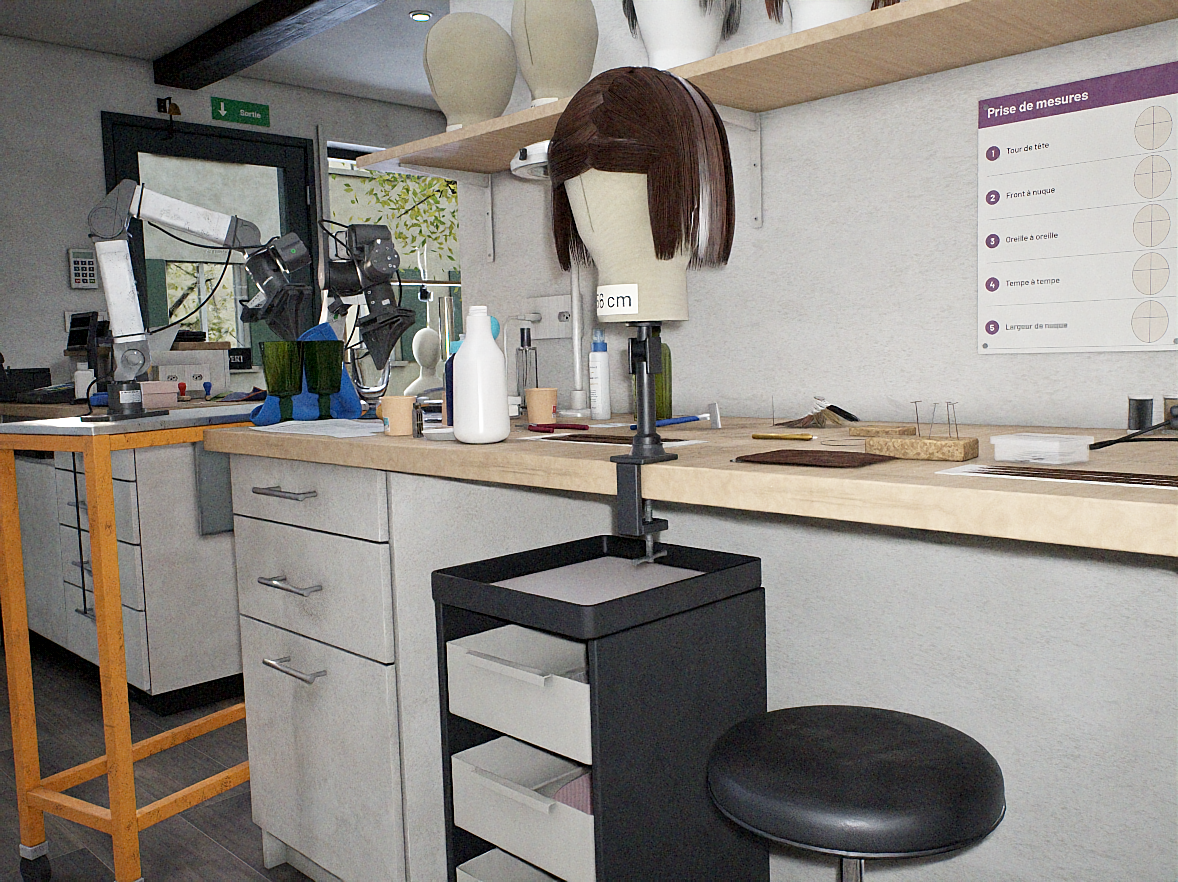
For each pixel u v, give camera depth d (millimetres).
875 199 1629
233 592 3094
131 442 1843
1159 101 1328
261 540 1931
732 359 1857
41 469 3408
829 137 1678
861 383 1675
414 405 1603
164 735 2274
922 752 1194
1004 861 1570
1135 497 809
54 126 4388
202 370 3568
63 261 4436
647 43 1680
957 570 1584
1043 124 1434
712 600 1541
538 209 2189
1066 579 1468
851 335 1680
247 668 2020
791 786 1120
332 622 1769
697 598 1514
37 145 4345
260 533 1932
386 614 1656
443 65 2022
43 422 1953
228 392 3344
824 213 1697
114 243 1958
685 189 1072
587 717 1393
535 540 1863
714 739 1557
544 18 1822
